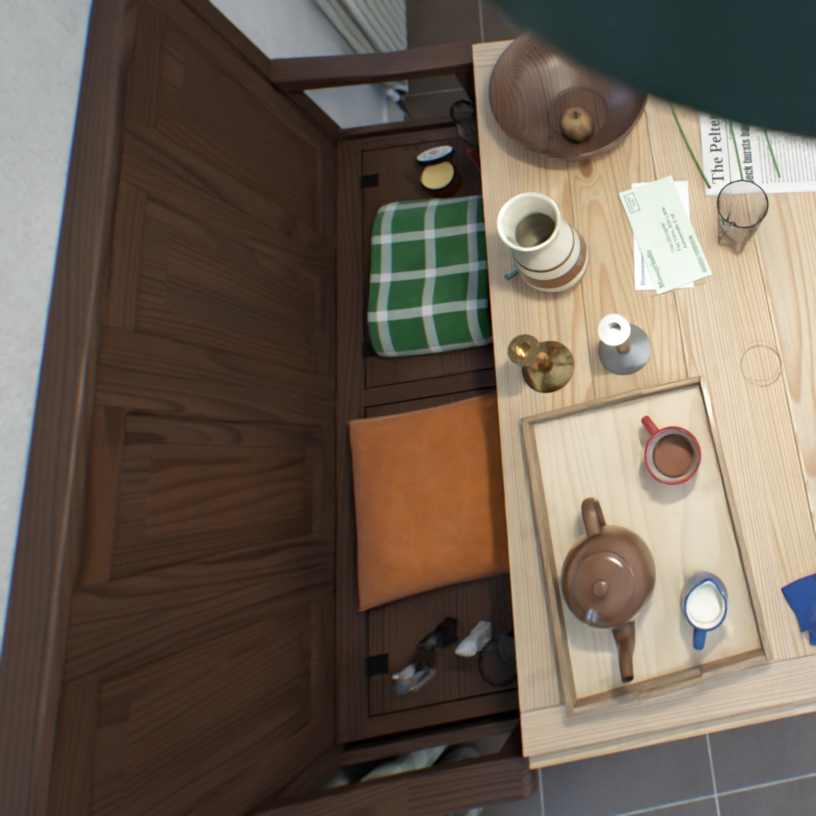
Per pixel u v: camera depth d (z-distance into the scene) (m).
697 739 1.511
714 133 1.143
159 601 0.798
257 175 1.141
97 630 0.713
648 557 0.853
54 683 0.647
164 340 0.870
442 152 1.406
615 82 0.166
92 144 0.816
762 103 0.157
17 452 0.695
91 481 0.732
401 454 1.151
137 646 0.758
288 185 1.234
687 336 1.036
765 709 0.906
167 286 0.891
